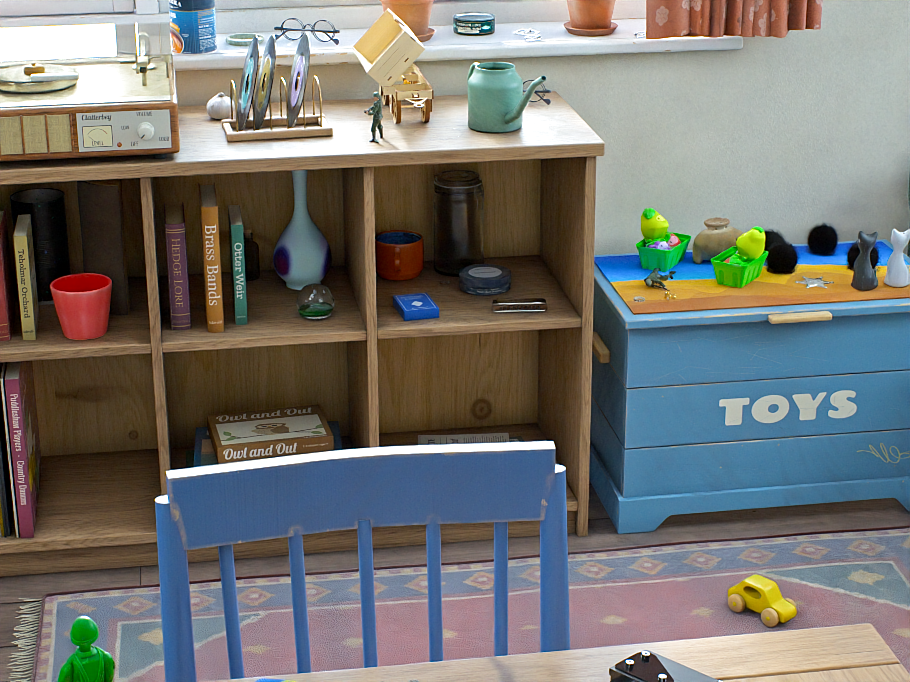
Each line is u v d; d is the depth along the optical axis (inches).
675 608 127.42
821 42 144.98
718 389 136.18
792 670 63.69
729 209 148.77
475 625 125.33
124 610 127.45
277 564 134.33
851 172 149.33
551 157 126.82
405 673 63.64
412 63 138.59
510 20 147.80
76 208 138.82
